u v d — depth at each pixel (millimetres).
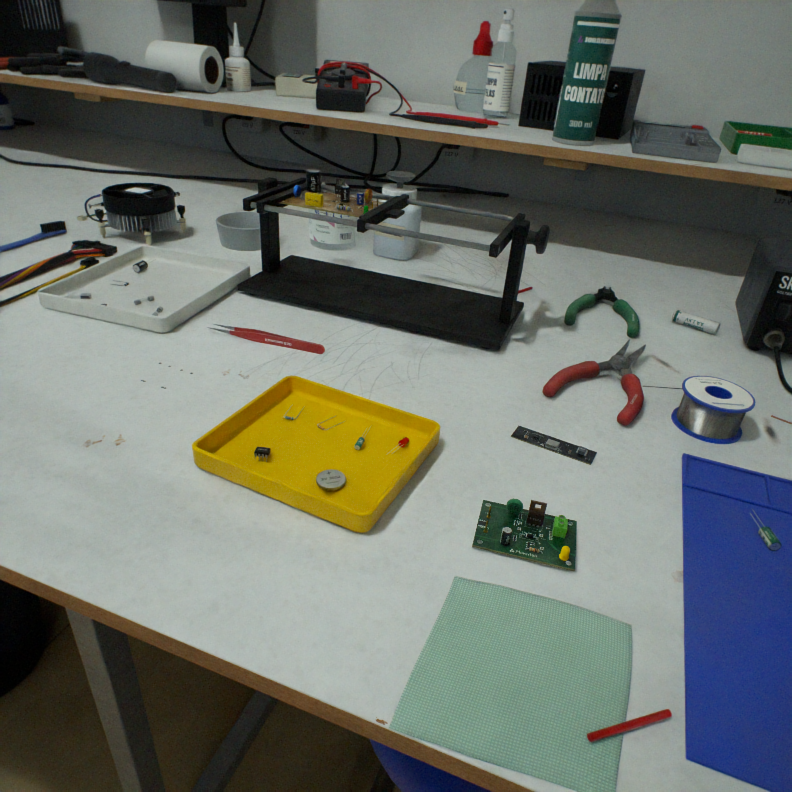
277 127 1284
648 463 470
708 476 458
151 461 431
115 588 337
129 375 527
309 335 615
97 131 1451
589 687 305
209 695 1105
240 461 433
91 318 614
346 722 291
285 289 681
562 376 553
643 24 980
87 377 519
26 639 1085
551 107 978
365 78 970
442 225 981
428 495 421
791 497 443
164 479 416
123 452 437
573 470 456
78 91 1025
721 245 994
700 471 462
